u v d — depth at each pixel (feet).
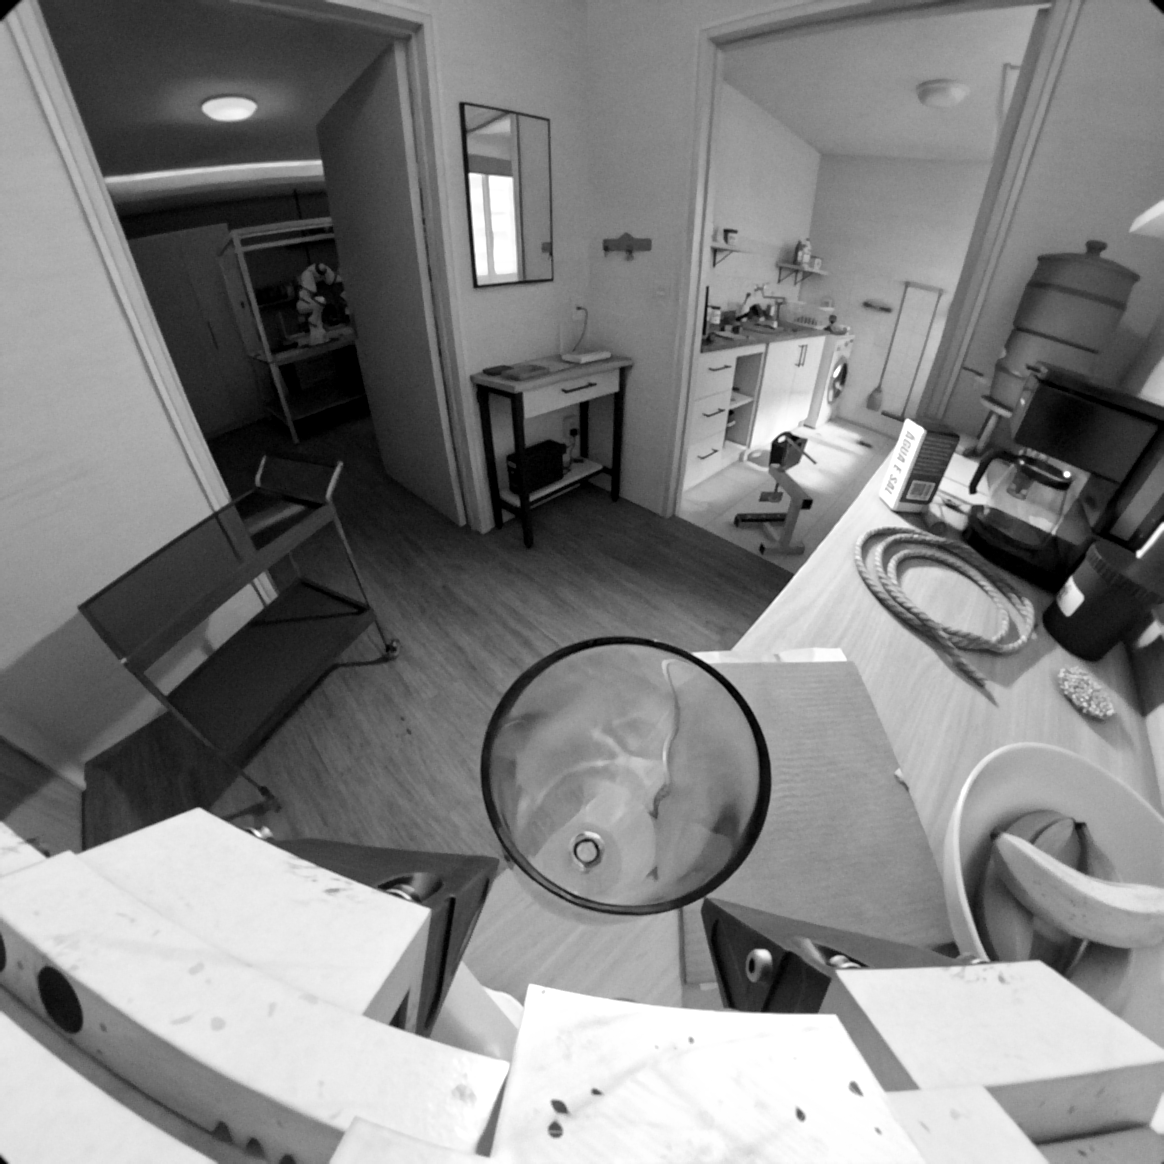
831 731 1.179
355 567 4.161
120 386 2.750
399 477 8.521
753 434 9.043
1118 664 1.288
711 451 7.948
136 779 3.572
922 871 0.836
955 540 1.880
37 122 1.480
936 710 1.217
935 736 1.144
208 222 9.870
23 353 2.075
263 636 4.261
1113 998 0.441
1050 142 1.926
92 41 2.799
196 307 10.041
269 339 13.459
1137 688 1.178
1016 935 0.570
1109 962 0.491
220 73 4.347
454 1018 0.266
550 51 3.602
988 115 4.454
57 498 2.684
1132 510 1.237
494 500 6.904
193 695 3.589
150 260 8.436
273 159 8.859
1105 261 1.740
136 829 3.162
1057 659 1.339
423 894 0.210
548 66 3.712
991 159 6.003
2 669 2.692
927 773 1.053
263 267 11.924
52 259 1.949
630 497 7.980
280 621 4.446
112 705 3.721
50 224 1.834
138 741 3.936
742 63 4.721
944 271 8.233
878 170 7.918
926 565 1.828
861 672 1.360
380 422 7.944
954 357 3.345
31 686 2.952
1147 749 0.981
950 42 3.122
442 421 6.096
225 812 3.476
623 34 3.490
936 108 4.760
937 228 7.787
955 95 4.026
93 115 4.192
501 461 6.800
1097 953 0.515
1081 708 1.150
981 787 0.843
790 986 0.176
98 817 3.165
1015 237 2.462
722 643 5.376
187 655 4.306
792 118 6.606
